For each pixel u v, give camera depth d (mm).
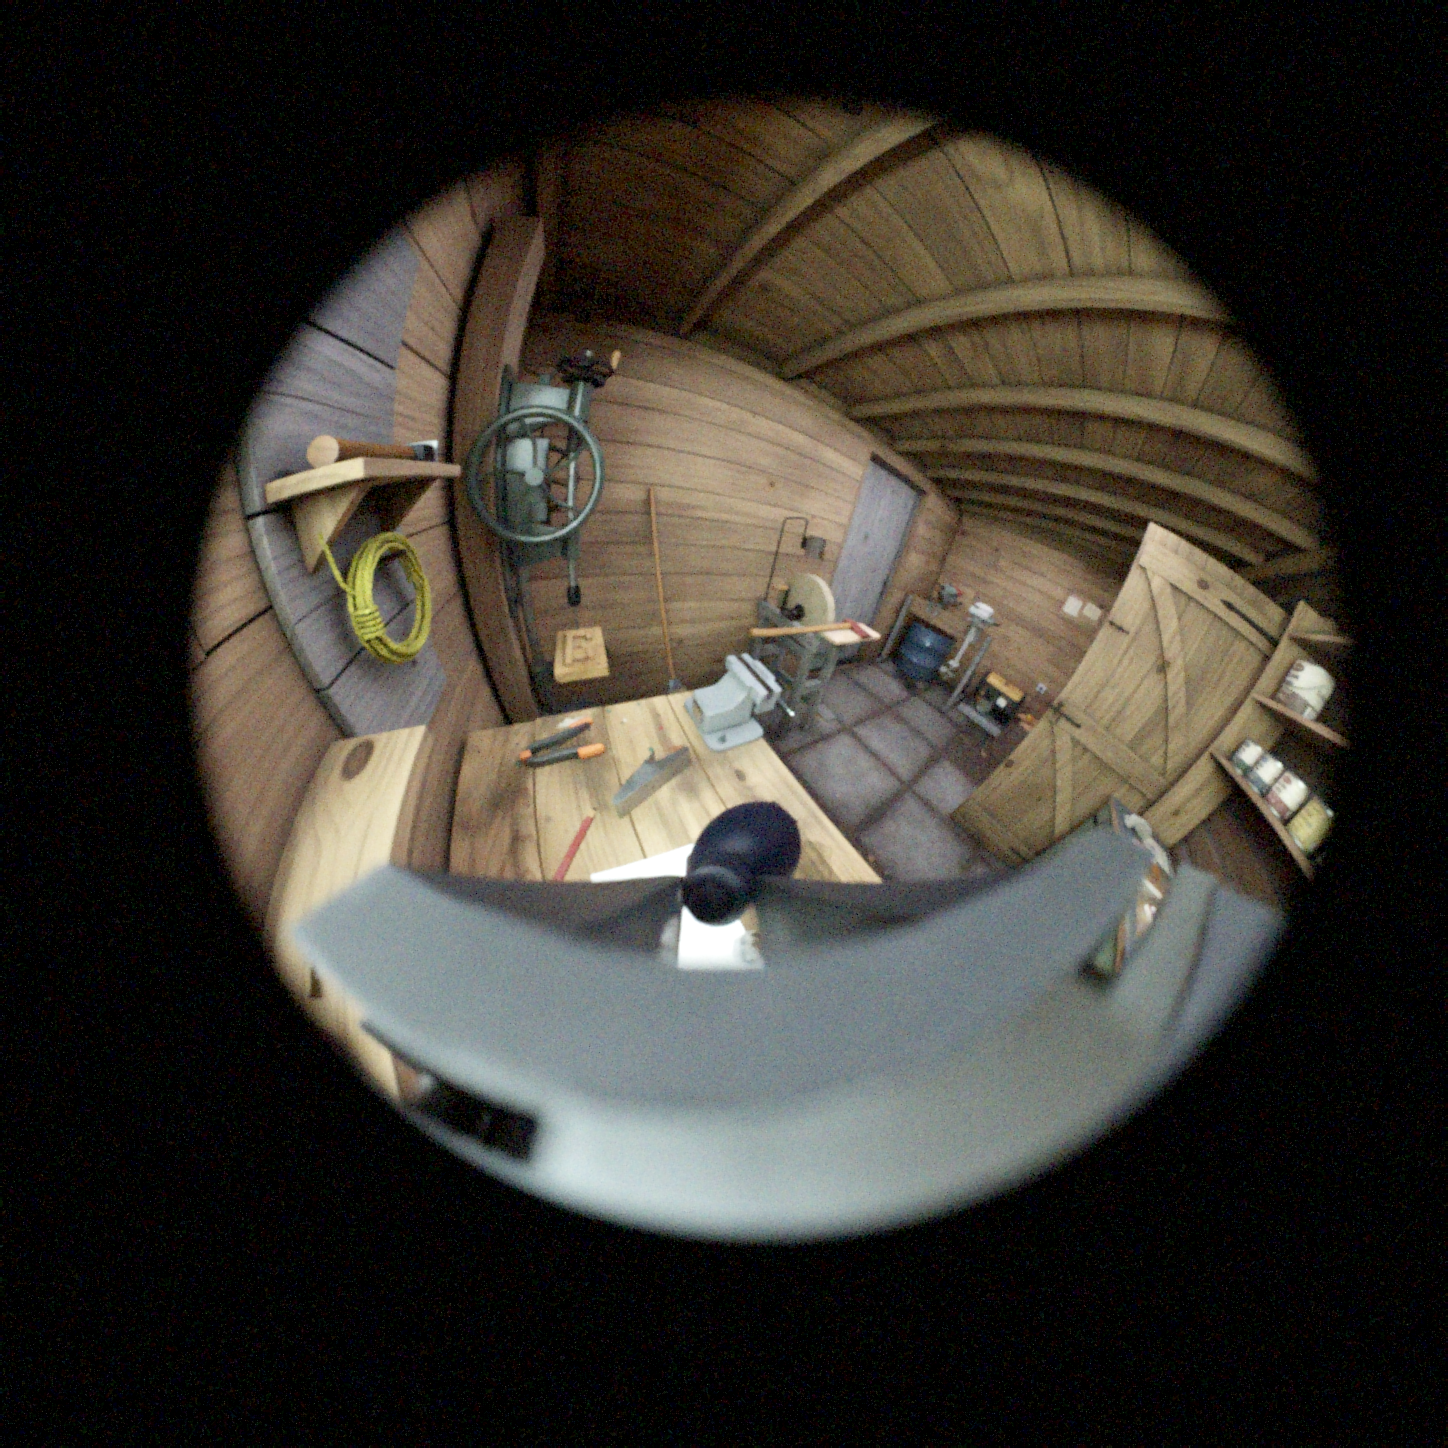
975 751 2092
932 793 1615
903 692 2717
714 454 1095
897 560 2531
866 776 1662
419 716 226
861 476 1615
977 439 1153
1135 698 633
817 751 1773
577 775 398
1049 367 406
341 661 96
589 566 1081
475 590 431
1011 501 1773
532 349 434
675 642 1591
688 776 466
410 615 221
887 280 350
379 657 138
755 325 674
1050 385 482
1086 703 823
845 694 2440
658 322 603
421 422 158
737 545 1460
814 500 1548
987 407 828
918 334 552
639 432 867
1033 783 1040
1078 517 1342
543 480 397
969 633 2262
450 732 327
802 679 1527
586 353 320
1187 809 335
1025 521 2040
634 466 945
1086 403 410
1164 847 378
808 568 1848
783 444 1229
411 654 189
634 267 321
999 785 1194
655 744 506
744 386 942
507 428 327
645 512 1094
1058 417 620
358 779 80
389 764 107
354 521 92
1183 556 379
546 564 957
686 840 365
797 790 493
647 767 405
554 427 672
